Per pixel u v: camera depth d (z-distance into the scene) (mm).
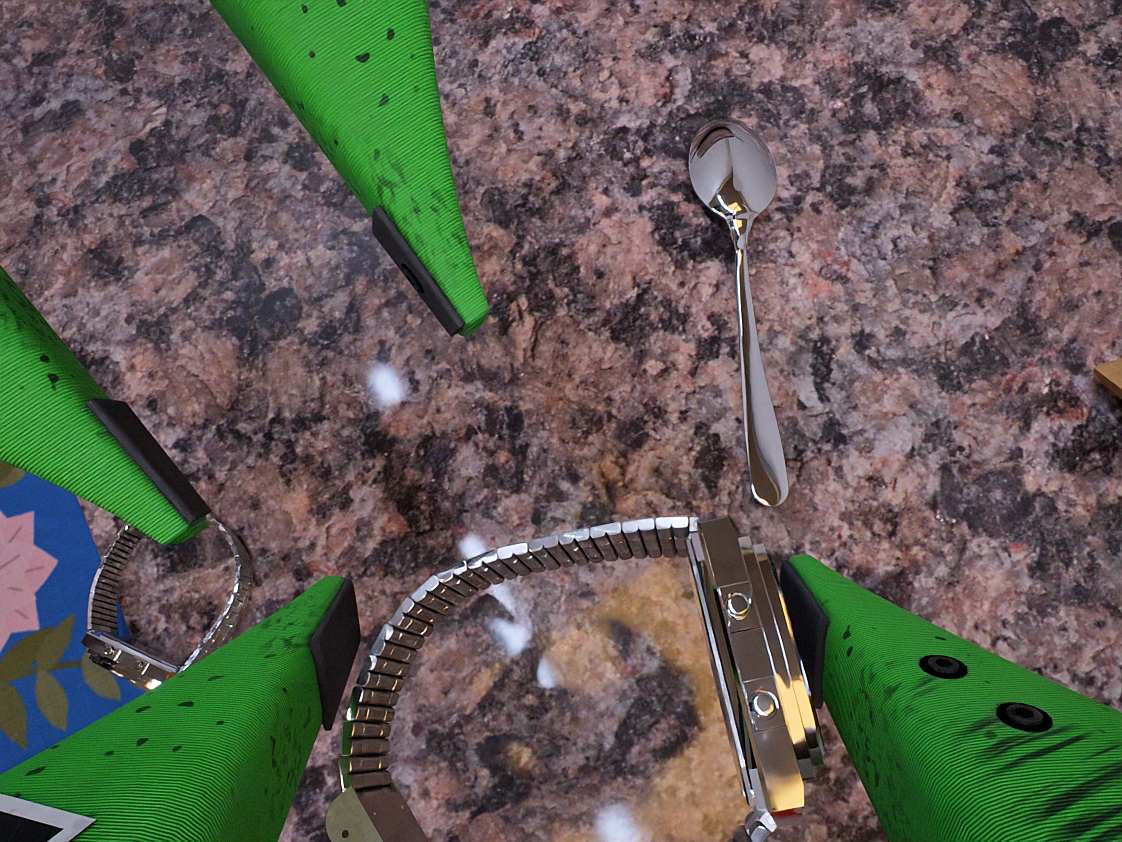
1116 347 337
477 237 359
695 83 376
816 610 103
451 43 386
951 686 83
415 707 309
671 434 334
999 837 65
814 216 357
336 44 97
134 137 379
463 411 339
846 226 355
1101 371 312
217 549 327
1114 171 358
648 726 305
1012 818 66
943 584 315
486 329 348
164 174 373
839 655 97
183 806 72
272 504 331
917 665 87
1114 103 367
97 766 76
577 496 328
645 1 389
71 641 322
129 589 324
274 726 88
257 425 340
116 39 393
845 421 333
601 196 363
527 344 346
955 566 316
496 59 383
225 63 387
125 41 393
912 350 340
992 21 380
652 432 334
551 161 368
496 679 311
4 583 329
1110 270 346
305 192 368
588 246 357
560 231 359
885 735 83
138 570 326
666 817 297
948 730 77
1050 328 340
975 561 317
